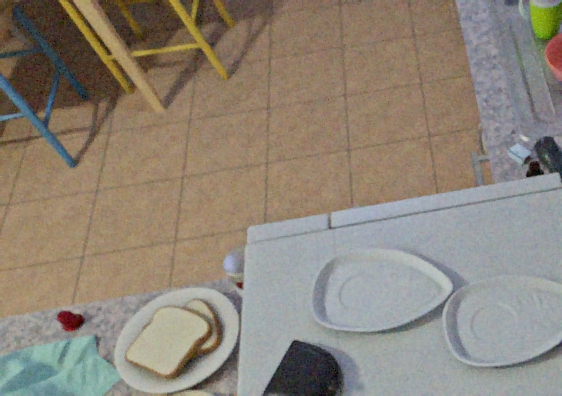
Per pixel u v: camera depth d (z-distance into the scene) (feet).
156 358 3.413
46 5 10.480
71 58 9.761
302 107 8.982
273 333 2.576
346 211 2.896
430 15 9.912
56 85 8.573
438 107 8.851
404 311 2.578
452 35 9.638
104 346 3.594
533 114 4.373
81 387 3.454
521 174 4.103
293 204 8.067
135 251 7.798
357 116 8.837
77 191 8.353
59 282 7.612
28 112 7.881
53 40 10.004
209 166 8.477
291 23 9.972
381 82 9.174
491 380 2.420
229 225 7.939
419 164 8.316
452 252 2.740
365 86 9.146
